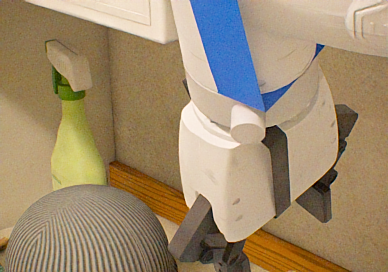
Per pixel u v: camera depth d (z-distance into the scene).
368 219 1.096
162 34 0.627
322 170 0.669
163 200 1.366
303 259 1.173
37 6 1.308
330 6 0.473
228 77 0.533
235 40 0.502
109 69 1.410
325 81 0.609
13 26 1.293
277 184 0.619
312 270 1.166
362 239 1.111
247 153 0.589
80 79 1.207
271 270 1.225
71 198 1.094
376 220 1.087
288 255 1.193
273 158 0.584
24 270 1.067
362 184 1.089
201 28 0.514
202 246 0.651
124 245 1.061
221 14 0.493
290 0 0.479
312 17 0.482
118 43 1.378
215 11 0.494
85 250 1.048
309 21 0.486
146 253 1.076
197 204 0.635
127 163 1.441
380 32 0.472
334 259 1.156
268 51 0.522
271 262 1.221
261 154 0.597
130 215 1.087
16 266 1.077
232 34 0.500
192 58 0.544
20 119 1.338
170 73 1.304
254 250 1.241
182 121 0.599
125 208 1.092
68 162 1.251
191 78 0.563
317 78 0.578
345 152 1.096
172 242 0.642
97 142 1.431
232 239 0.644
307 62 0.551
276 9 0.486
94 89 1.403
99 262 1.047
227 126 0.572
